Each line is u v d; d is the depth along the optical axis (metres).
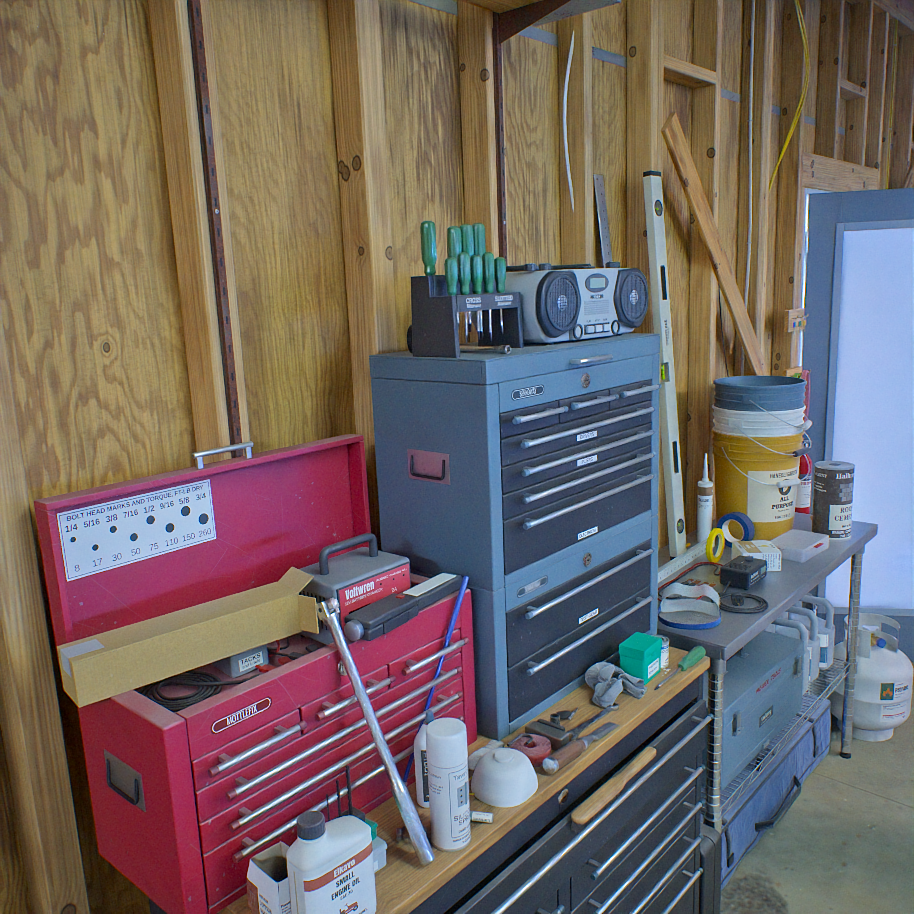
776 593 2.414
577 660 1.829
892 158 4.686
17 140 1.311
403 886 1.259
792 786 2.891
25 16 1.300
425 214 1.998
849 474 2.803
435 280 1.563
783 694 2.654
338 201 1.798
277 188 1.679
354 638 1.359
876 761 3.152
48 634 1.340
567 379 1.686
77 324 1.410
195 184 1.448
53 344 1.384
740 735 2.428
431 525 1.656
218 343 1.513
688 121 2.909
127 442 1.498
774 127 3.458
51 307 1.375
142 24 1.439
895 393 3.681
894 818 2.824
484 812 1.427
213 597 1.525
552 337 1.714
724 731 2.338
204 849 1.192
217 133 1.468
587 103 2.293
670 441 2.655
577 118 2.309
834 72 3.699
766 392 2.756
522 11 1.920
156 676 1.258
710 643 2.114
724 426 2.868
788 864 2.627
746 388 2.771
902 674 3.187
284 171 1.687
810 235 3.596
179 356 1.557
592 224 2.373
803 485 3.679
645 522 1.996
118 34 1.410
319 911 1.113
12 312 1.331
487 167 2.025
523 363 1.572
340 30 1.706
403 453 1.672
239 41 1.581
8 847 1.415
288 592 1.400
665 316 2.614
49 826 1.372
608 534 1.872
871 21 3.942
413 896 1.241
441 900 1.311
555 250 2.405
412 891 1.248
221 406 1.532
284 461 1.617
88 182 1.399
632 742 1.739
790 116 3.457
